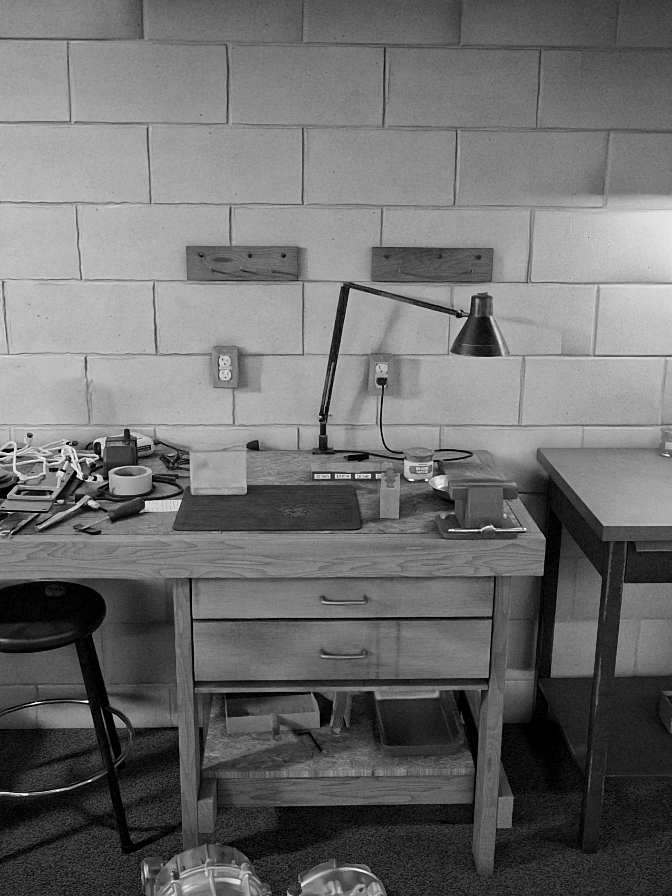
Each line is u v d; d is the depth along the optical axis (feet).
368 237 8.949
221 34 8.442
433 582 7.352
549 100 8.689
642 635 10.141
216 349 9.018
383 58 8.549
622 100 8.712
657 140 8.817
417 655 7.510
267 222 8.881
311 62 8.532
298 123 8.664
